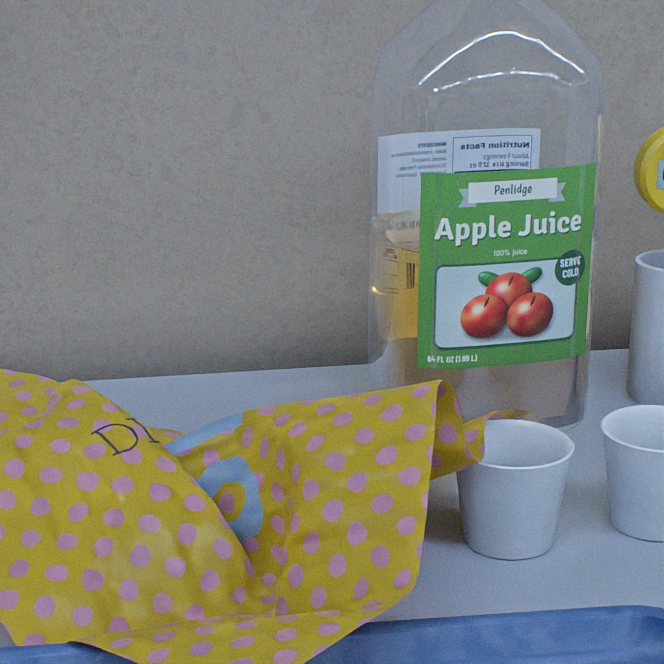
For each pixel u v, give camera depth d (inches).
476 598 29.96
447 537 32.25
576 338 36.16
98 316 40.72
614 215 42.24
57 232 39.83
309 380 40.13
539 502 30.85
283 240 40.90
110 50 38.61
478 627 27.34
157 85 39.07
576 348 36.25
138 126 39.32
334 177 40.59
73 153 39.26
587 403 38.80
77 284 40.35
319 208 40.79
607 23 40.50
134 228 40.13
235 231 40.61
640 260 38.17
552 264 35.26
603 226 42.28
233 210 40.42
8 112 38.67
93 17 38.28
